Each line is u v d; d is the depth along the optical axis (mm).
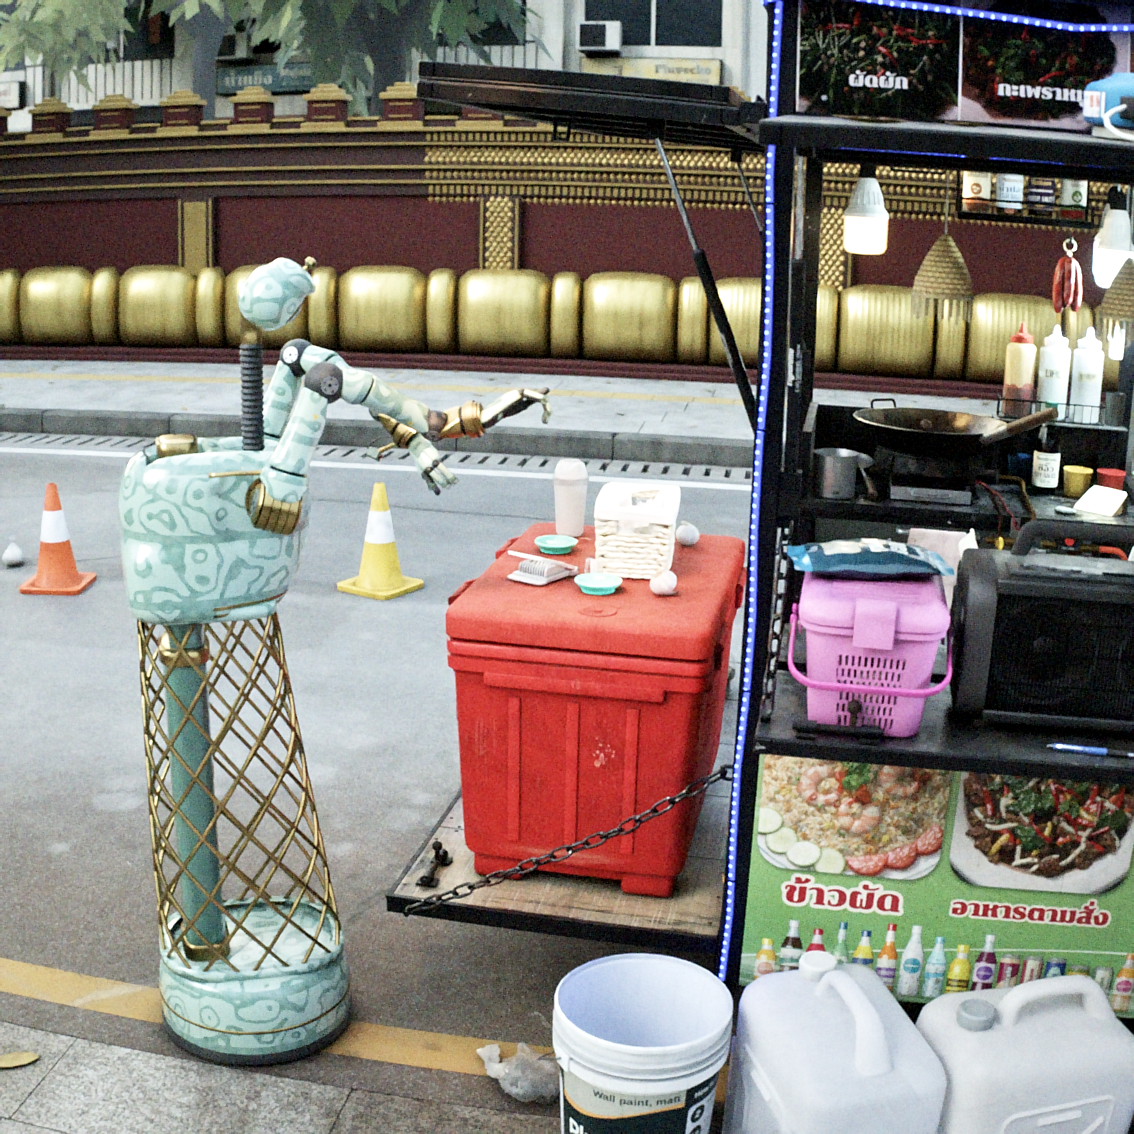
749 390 2270
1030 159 1503
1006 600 1973
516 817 2626
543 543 2907
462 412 2411
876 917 2374
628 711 2507
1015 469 3540
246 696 2757
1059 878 2276
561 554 2912
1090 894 2269
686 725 2493
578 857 2624
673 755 2515
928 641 1956
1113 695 1987
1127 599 1926
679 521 7153
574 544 2909
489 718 2582
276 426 2687
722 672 2951
